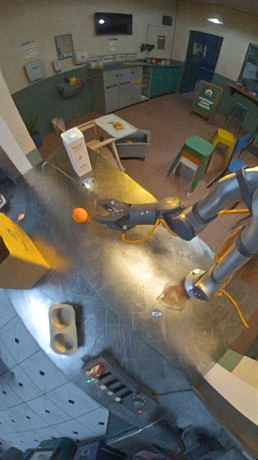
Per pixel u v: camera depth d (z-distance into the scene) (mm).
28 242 532
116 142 1990
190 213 305
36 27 684
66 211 615
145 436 207
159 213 379
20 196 694
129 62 2121
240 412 110
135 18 1194
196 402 293
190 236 317
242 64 1507
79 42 1302
